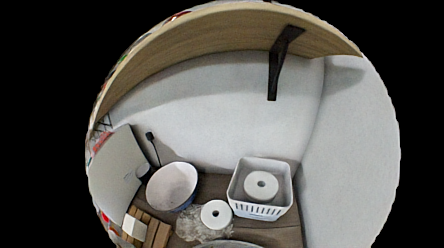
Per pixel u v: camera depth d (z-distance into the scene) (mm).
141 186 366
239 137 345
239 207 237
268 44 129
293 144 344
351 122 133
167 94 254
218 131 336
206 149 388
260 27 66
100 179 113
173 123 323
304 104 253
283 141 340
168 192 356
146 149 420
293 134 320
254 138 343
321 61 159
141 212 239
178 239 225
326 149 228
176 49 99
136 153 340
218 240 243
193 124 324
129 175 291
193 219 293
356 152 125
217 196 366
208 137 353
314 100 240
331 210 174
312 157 301
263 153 379
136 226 156
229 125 320
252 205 215
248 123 311
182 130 340
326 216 186
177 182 393
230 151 385
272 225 278
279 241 234
